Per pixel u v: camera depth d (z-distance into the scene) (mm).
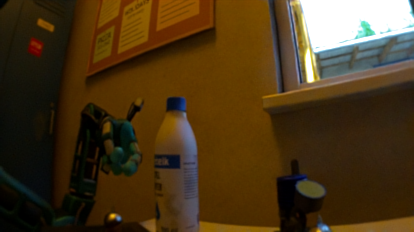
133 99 842
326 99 459
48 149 1006
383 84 402
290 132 544
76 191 428
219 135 634
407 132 409
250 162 573
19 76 906
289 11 714
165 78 782
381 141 435
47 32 1087
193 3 786
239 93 635
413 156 390
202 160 640
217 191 596
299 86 636
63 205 415
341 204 444
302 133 529
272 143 559
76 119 1050
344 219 432
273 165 544
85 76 1054
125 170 345
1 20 826
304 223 245
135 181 746
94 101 987
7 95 834
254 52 642
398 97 435
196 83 713
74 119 1062
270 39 627
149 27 875
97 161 499
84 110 509
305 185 248
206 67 708
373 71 539
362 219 413
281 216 263
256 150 574
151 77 818
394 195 392
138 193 728
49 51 1092
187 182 292
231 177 587
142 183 729
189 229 275
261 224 519
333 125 498
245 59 650
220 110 651
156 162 300
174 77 763
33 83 979
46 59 1069
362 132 461
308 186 245
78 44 1233
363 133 459
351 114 482
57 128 1163
